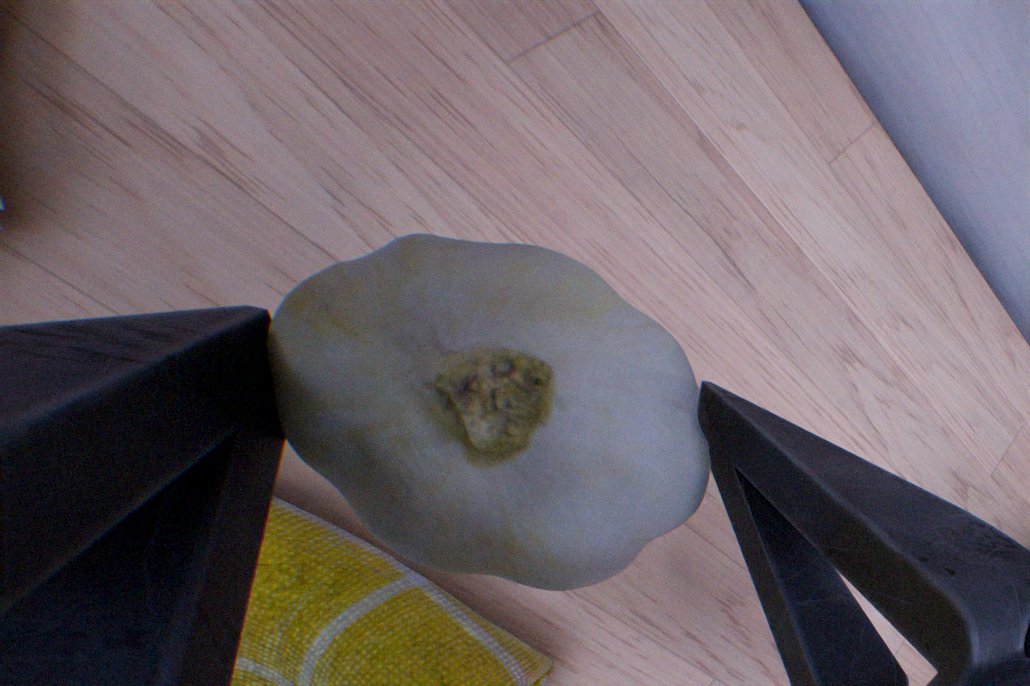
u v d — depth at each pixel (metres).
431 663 0.132
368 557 0.134
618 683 0.185
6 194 0.115
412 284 0.060
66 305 0.119
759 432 0.080
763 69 0.213
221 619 0.054
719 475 0.095
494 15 0.163
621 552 0.080
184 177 0.129
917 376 0.260
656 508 0.079
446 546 0.069
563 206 0.174
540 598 0.171
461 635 0.140
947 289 0.271
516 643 0.154
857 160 0.239
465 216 0.160
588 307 0.070
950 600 0.054
